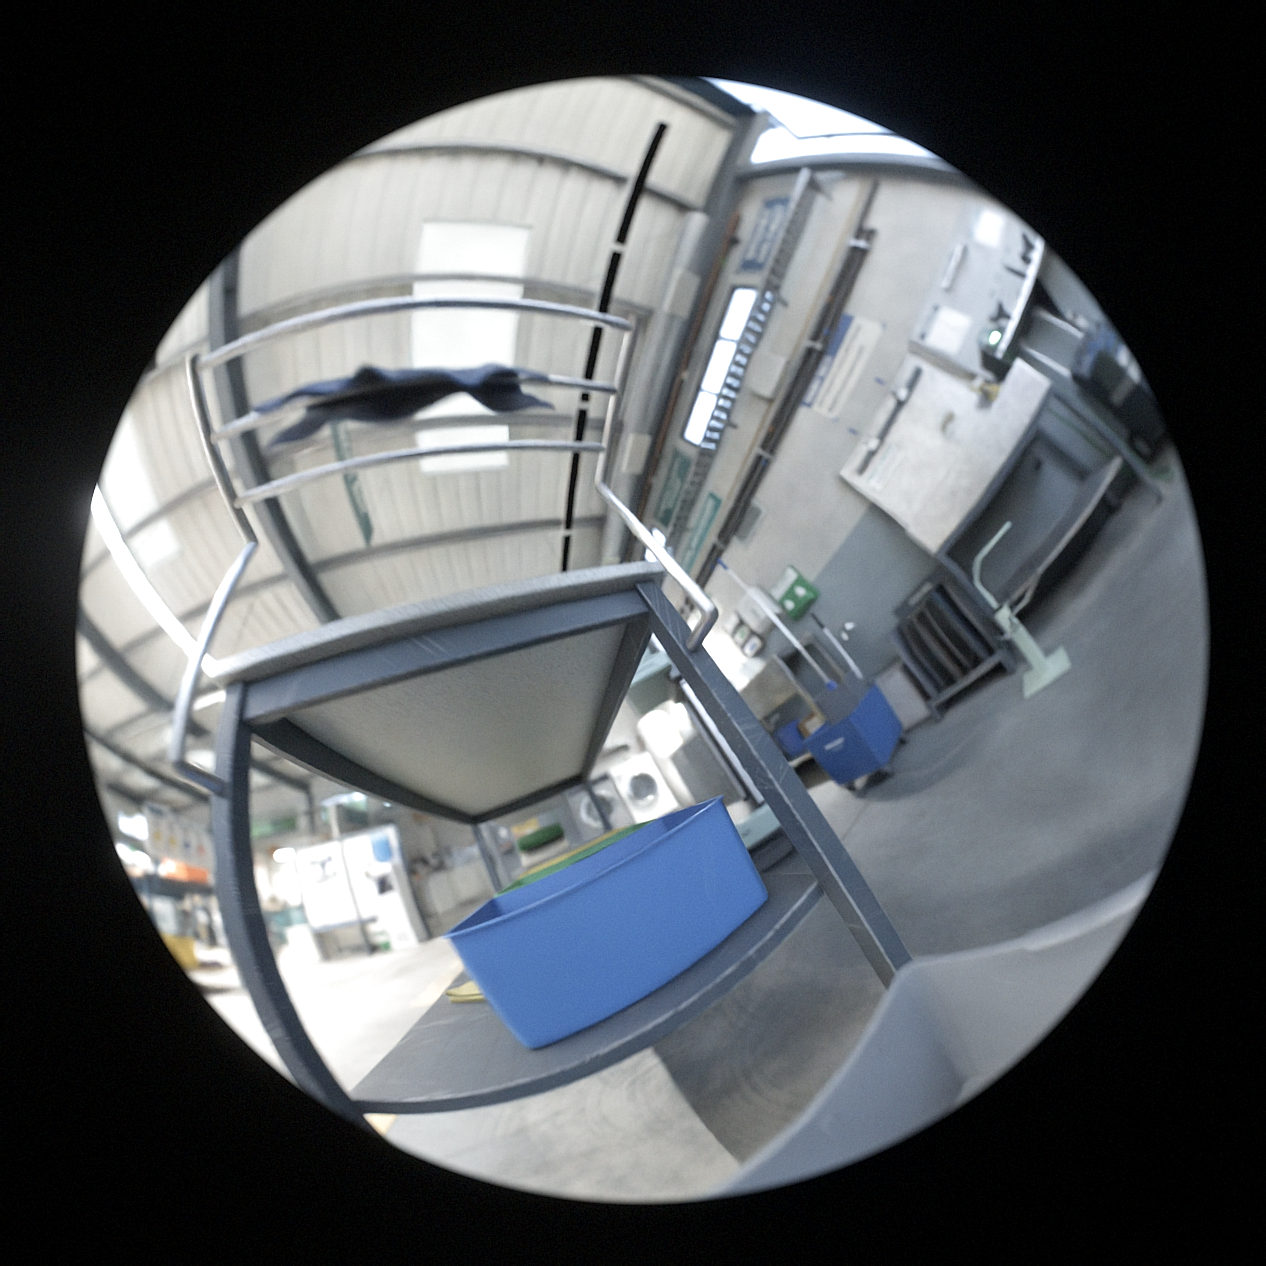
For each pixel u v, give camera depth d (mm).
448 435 2353
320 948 1053
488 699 531
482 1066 90
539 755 951
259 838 2808
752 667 2852
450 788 804
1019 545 816
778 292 1269
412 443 2118
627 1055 119
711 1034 279
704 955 240
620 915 252
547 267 1383
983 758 527
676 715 4371
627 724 4653
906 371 971
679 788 3746
